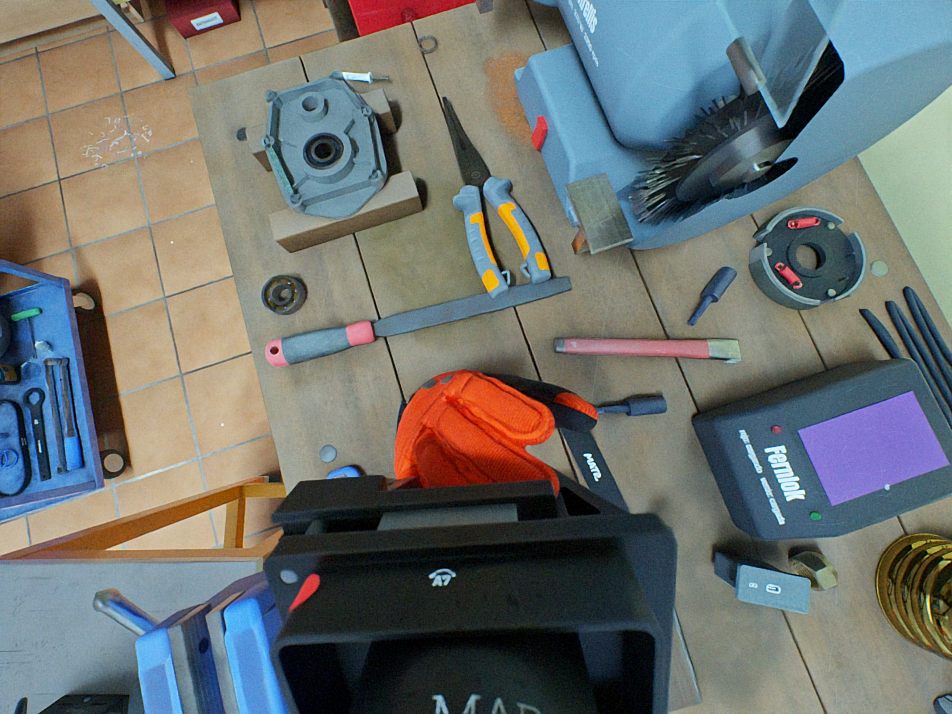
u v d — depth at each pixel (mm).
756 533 302
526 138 391
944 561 294
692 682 297
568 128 327
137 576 497
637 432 345
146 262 1340
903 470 277
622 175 350
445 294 368
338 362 360
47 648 486
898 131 362
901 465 278
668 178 233
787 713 309
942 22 148
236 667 186
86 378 1155
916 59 156
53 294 1196
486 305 358
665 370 353
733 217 301
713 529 331
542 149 377
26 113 1440
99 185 1389
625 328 360
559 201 381
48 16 1375
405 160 391
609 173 343
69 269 1341
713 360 354
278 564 93
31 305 1191
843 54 151
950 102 323
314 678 89
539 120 347
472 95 401
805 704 310
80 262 1344
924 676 312
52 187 1391
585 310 363
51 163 1406
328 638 75
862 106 182
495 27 413
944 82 186
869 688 311
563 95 332
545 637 78
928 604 289
